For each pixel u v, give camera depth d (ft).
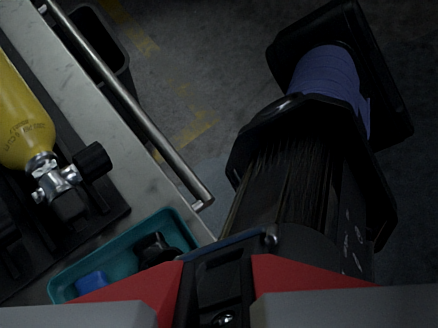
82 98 2.299
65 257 2.150
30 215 2.197
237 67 5.343
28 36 2.470
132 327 0.181
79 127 2.270
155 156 5.401
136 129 5.137
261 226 0.417
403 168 4.623
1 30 2.509
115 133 2.208
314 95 0.624
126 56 4.308
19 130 2.041
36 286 2.161
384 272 4.481
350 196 0.588
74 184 2.053
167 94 5.520
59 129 2.280
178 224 2.004
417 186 4.554
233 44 5.415
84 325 0.188
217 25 5.522
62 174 2.032
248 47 5.355
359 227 0.577
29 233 2.209
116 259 2.064
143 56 5.716
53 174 2.027
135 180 2.131
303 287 0.236
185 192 5.201
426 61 4.769
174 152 2.346
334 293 0.178
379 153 4.714
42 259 2.162
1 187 2.305
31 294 2.160
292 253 0.395
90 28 4.790
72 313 0.199
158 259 1.992
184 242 1.993
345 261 0.491
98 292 0.276
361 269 0.528
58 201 1.987
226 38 5.455
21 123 2.041
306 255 0.395
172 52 5.616
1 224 2.072
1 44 2.489
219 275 0.413
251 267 0.310
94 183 2.167
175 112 5.444
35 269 2.162
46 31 2.444
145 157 2.140
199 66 5.479
